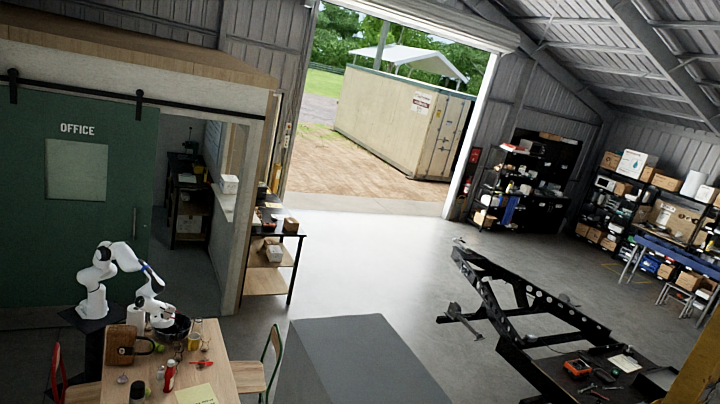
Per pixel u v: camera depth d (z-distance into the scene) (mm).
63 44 3131
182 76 3562
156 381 2639
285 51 6876
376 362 1625
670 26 5837
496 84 8961
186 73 3548
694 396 1839
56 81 3213
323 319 1809
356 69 15900
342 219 8161
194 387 2662
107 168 3539
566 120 10279
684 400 1870
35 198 3401
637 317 7030
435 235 8515
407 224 8747
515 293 5499
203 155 6648
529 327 5894
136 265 2712
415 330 5188
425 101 12129
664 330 6797
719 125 7783
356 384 1489
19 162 3265
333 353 1617
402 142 13030
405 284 6257
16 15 3848
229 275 4444
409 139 12713
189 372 2768
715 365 1782
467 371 4664
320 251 6639
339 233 7485
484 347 5180
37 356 3532
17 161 3257
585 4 6497
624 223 10448
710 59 6158
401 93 13212
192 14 6144
